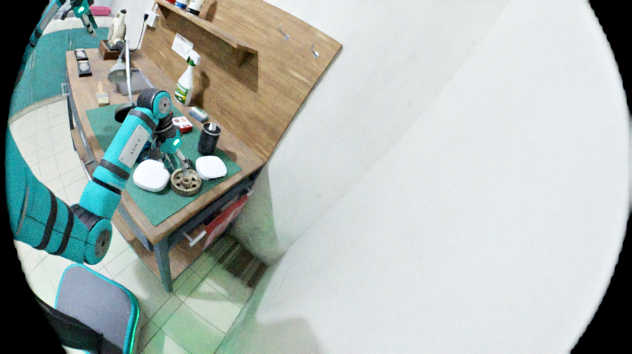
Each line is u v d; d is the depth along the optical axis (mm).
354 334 204
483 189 194
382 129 699
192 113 759
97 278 366
